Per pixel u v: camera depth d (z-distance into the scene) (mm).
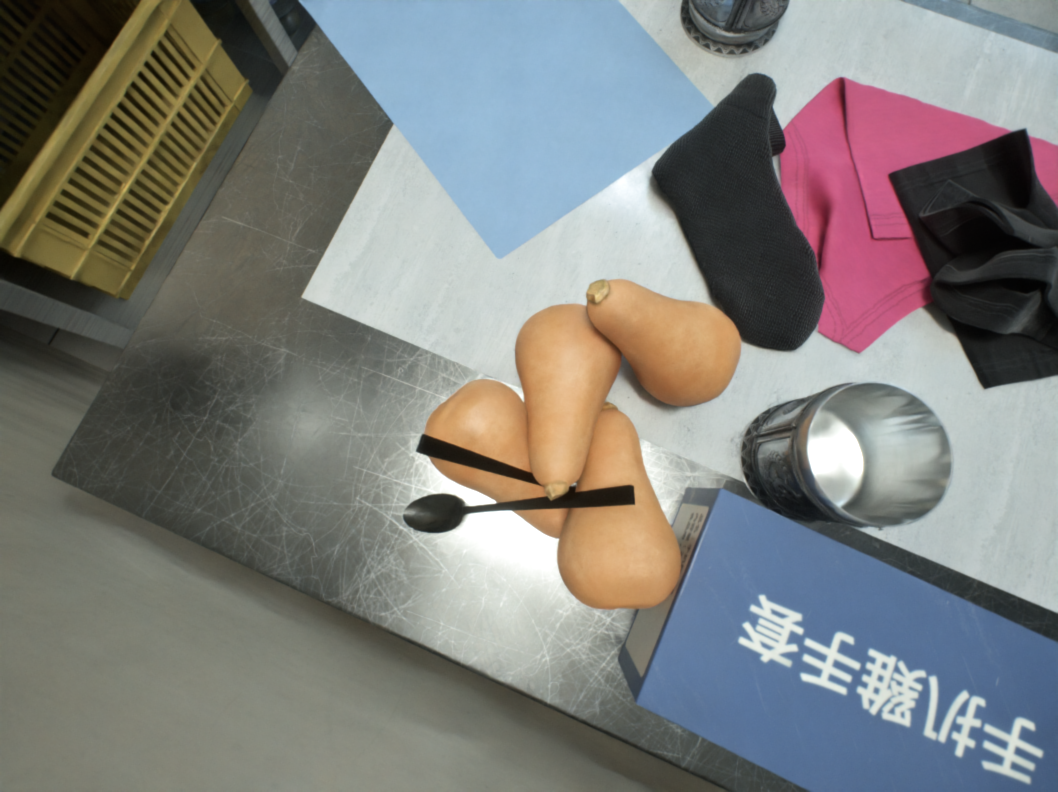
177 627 283
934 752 262
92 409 367
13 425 504
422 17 426
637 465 307
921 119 394
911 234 384
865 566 279
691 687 268
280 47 1018
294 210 395
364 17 426
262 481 357
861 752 262
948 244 372
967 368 370
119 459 360
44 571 282
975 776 260
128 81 842
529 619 340
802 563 279
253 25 975
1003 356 366
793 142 399
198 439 363
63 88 1059
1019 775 260
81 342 1165
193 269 386
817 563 279
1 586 254
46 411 605
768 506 348
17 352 905
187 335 377
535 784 281
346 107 411
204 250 389
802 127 403
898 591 276
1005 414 363
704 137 376
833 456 341
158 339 376
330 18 426
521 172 399
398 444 362
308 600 393
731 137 377
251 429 364
